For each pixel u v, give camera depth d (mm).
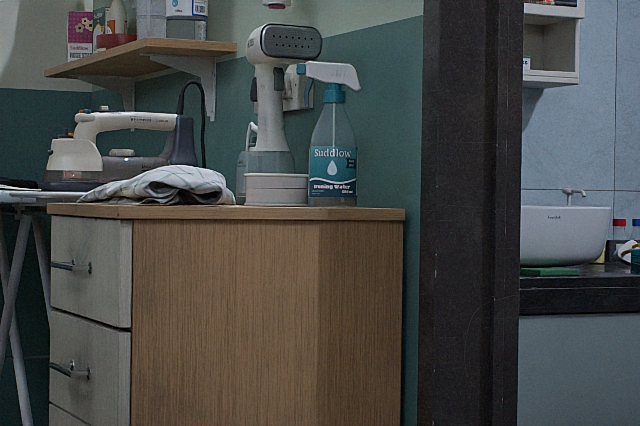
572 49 2892
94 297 1997
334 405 2024
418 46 2060
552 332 2456
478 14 2012
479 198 2018
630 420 2532
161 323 1909
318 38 2224
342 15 2299
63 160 2366
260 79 2256
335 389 2024
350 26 2271
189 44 2688
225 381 1951
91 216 1994
